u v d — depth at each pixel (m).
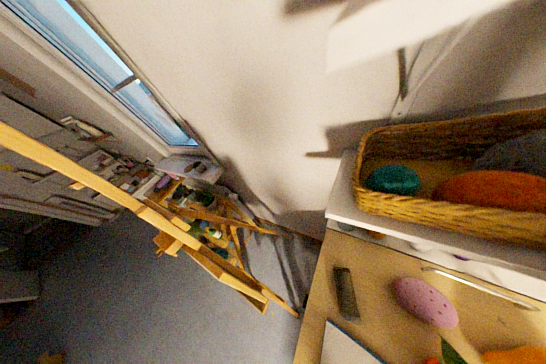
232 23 0.297
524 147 0.200
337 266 0.521
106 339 1.533
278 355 1.005
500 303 0.422
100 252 2.479
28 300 2.322
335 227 0.659
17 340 1.939
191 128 0.705
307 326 0.498
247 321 1.171
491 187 0.178
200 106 0.540
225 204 1.000
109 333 1.558
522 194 0.169
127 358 1.358
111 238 2.633
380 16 0.084
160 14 0.356
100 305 1.812
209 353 1.149
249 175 0.841
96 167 2.385
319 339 0.472
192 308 1.390
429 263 0.493
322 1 0.227
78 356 1.542
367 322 0.459
